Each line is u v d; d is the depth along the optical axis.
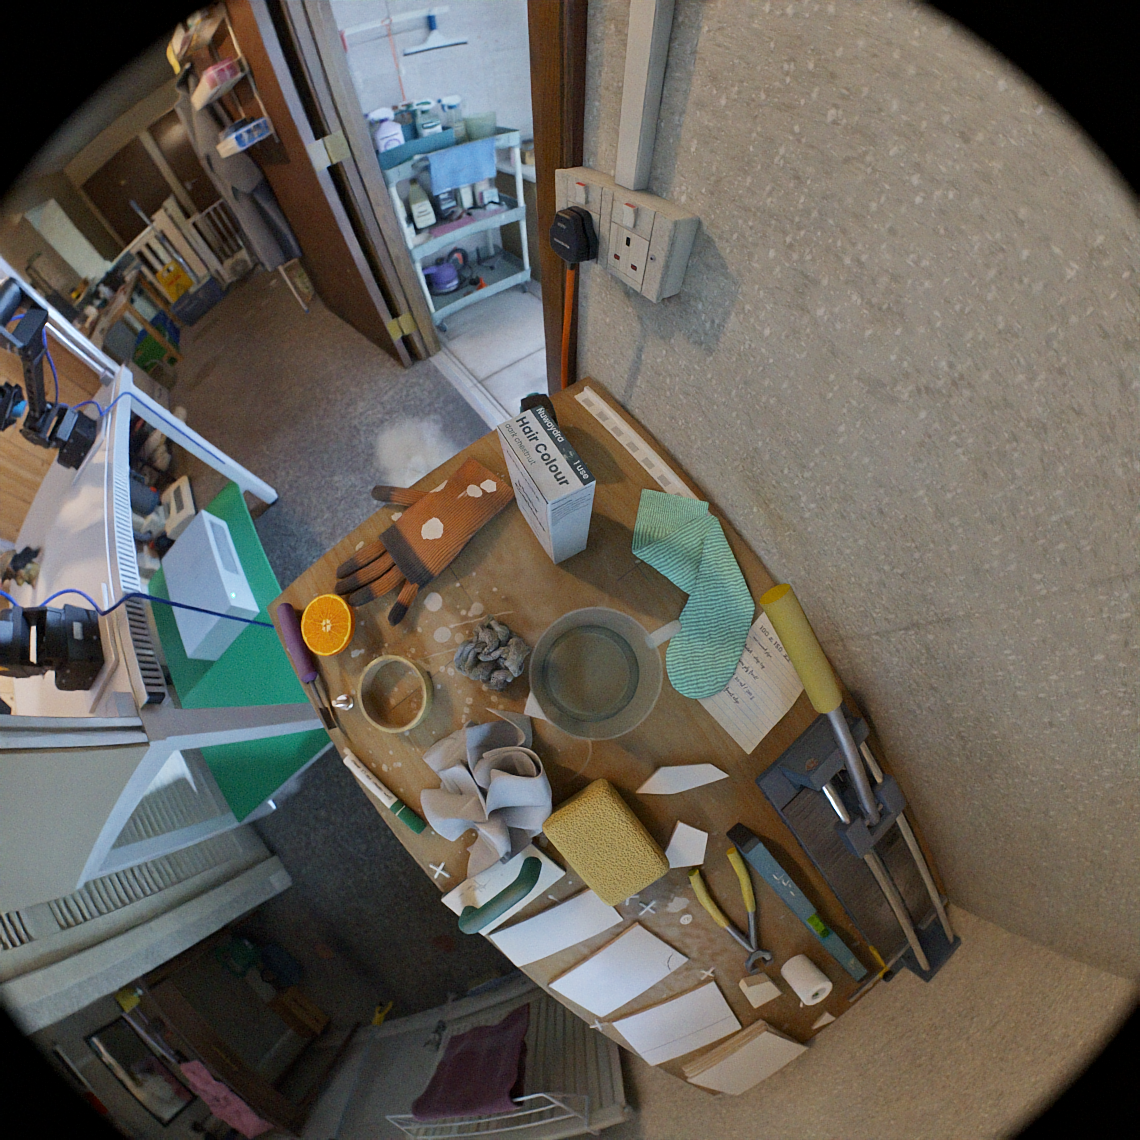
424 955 0.997
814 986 0.269
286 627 0.399
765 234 0.168
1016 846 0.193
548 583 0.436
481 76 0.535
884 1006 0.269
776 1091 0.232
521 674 0.418
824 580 0.367
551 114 0.160
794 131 0.086
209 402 1.446
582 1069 0.447
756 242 0.179
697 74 0.080
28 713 0.265
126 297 0.833
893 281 0.124
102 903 0.282
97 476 0.364
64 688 0.230
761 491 0.376
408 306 1.143
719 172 0.148
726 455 0.388
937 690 0.276
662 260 0.225
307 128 0.329
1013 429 0.112
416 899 1.047
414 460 1.340
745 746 0.402
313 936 0.982
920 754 0.337
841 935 0.344
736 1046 0.290
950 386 0.137
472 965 0.995
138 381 1.123
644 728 0.408
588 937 0.352
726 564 0.427
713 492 0.456
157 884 0.507
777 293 0.201
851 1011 0.308
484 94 0.631
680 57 0.071
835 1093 0.164
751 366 0.275
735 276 0.217
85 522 0.346
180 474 1.359
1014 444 0.116
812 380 0.232
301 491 1.322
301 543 1.280
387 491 0.436
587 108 0.149
